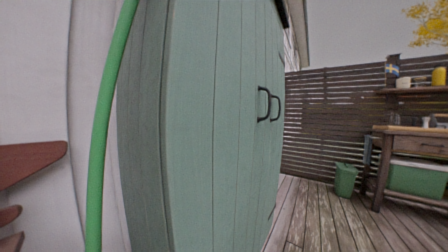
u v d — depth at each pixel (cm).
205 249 23.9
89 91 36.8
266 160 53.8
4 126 22.4
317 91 165.3
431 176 79.6
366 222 89.0
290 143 192.3
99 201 17.1
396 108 114.1
